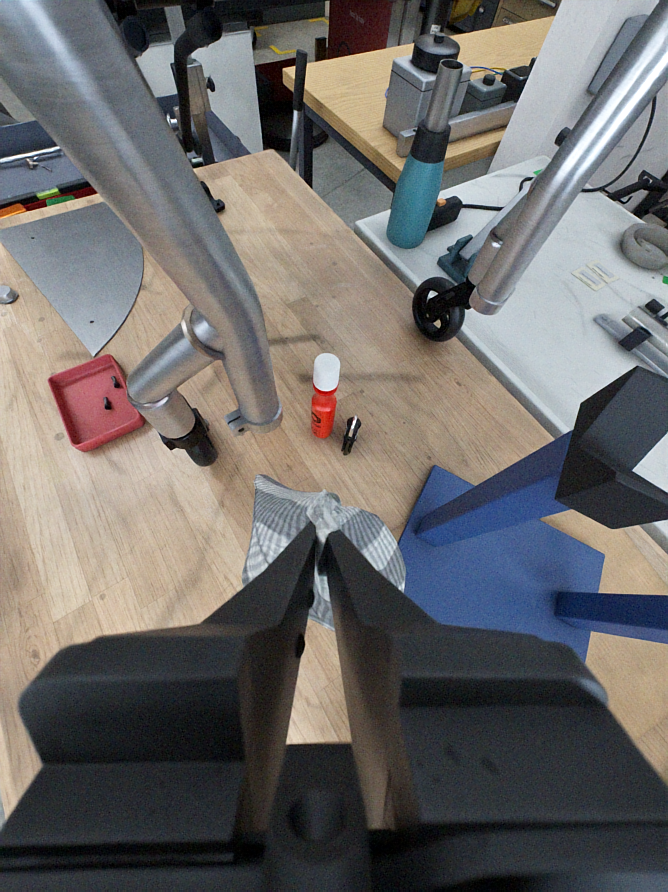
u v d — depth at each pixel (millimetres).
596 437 167
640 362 563
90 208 636
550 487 187
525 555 404
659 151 1233
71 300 539
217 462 443
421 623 66
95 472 427
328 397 373
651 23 184
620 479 131
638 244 698
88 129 84
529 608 380
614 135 214
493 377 531
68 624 357
